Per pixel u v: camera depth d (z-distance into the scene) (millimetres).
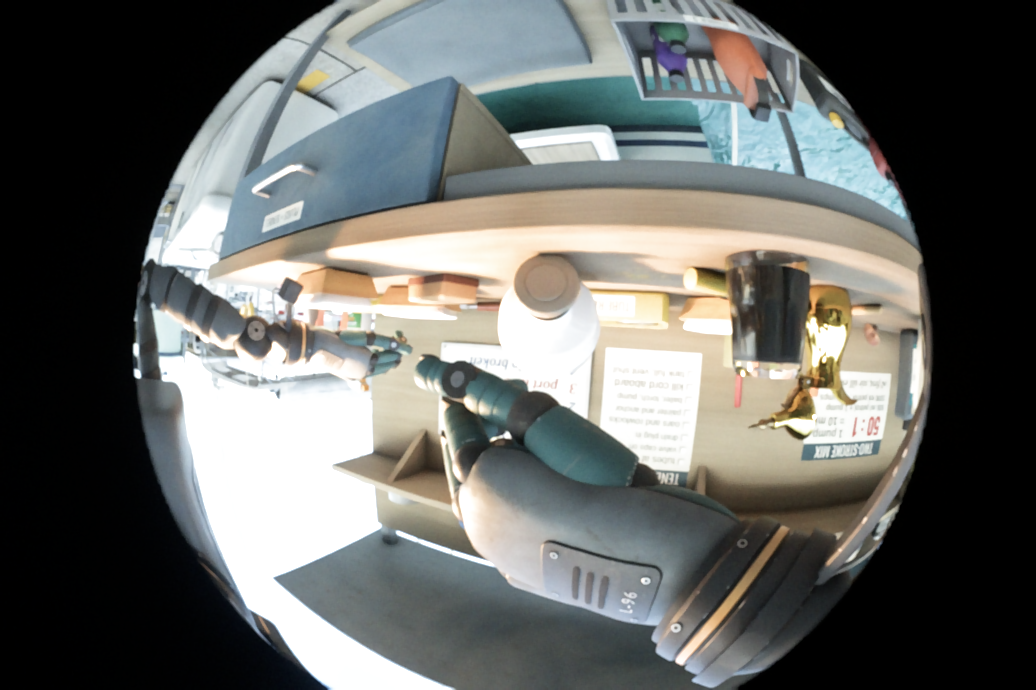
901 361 468
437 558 1010
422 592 814
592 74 867
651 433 793
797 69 365
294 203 399
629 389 812
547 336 400
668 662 527
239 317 359
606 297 544
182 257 1115
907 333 436
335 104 1138
